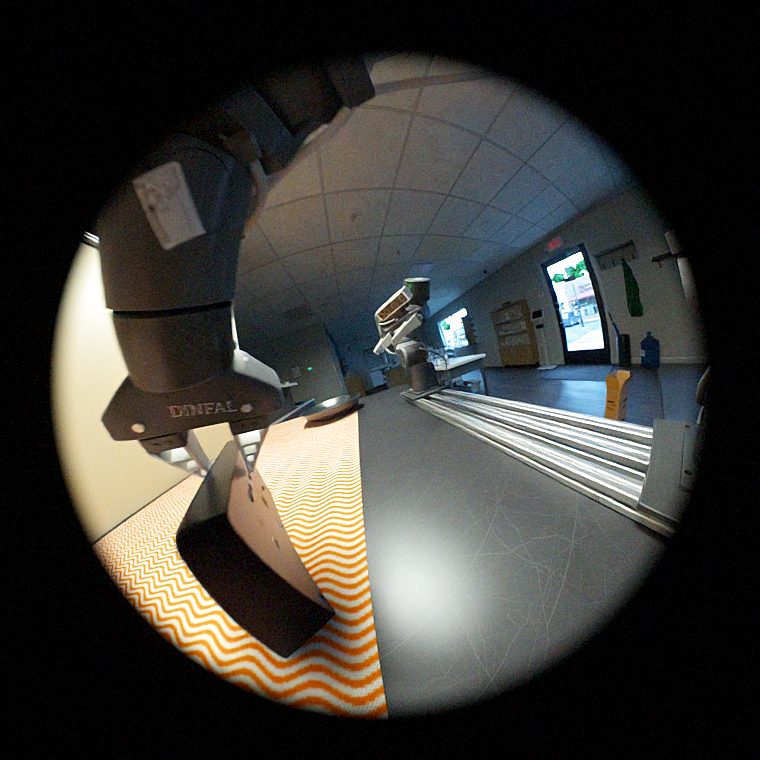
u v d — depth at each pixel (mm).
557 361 2133
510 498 96
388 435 317
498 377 2883
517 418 175
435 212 1153
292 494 187
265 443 487
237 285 1296
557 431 113
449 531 93
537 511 71
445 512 112
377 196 892
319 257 1499
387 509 136
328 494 178
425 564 73
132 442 139
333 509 149
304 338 3566
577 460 72
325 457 288
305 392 3649
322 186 683
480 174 645
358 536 109
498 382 2595
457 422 255
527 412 182
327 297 2533
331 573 75
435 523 105
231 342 57
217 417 59
